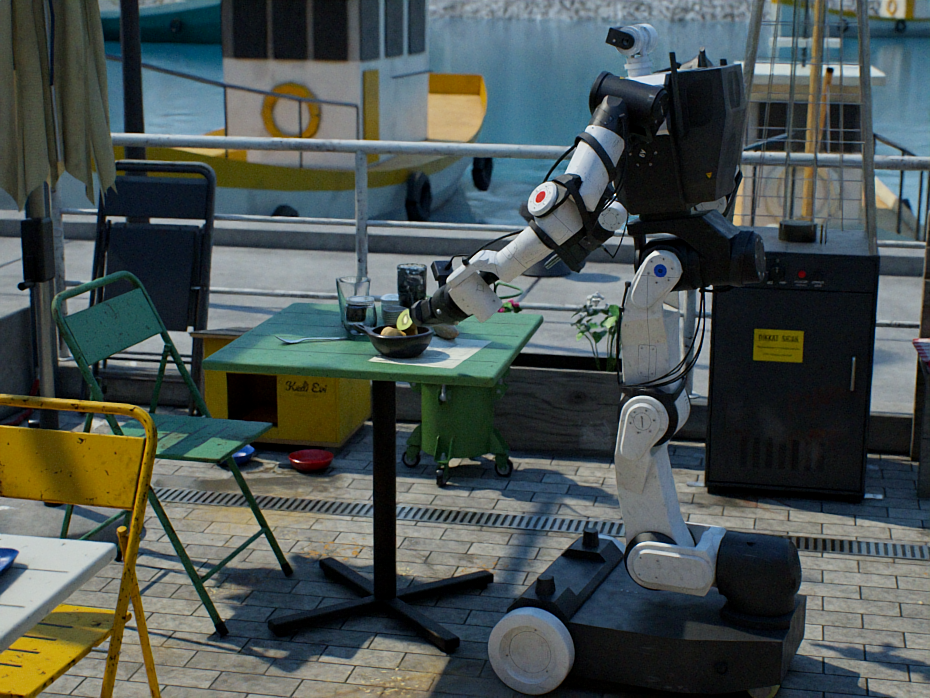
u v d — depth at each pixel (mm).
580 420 5510
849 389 4976
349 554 4592
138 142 5985
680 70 3607
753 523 4876
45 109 4306
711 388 5065
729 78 3616
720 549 3703
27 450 2998
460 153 5745
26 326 6058
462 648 3962
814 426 5024
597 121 3348
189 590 4318
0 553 2475
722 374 5047
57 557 2499
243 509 4967
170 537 3983
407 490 5160
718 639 3606
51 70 4283
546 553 4612
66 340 3942
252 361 3754
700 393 5825
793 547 3711
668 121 3457
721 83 3435
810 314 4949
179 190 5985
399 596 4189
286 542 4684
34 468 2984
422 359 3784
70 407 3002
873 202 4859
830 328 4946
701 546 3709
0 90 4246
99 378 3978
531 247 3342
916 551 4639
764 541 3694
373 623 4109
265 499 5050
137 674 3803
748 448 5083
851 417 4994
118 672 3813
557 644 3649
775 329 4981
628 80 3372
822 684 3777
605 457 5521
